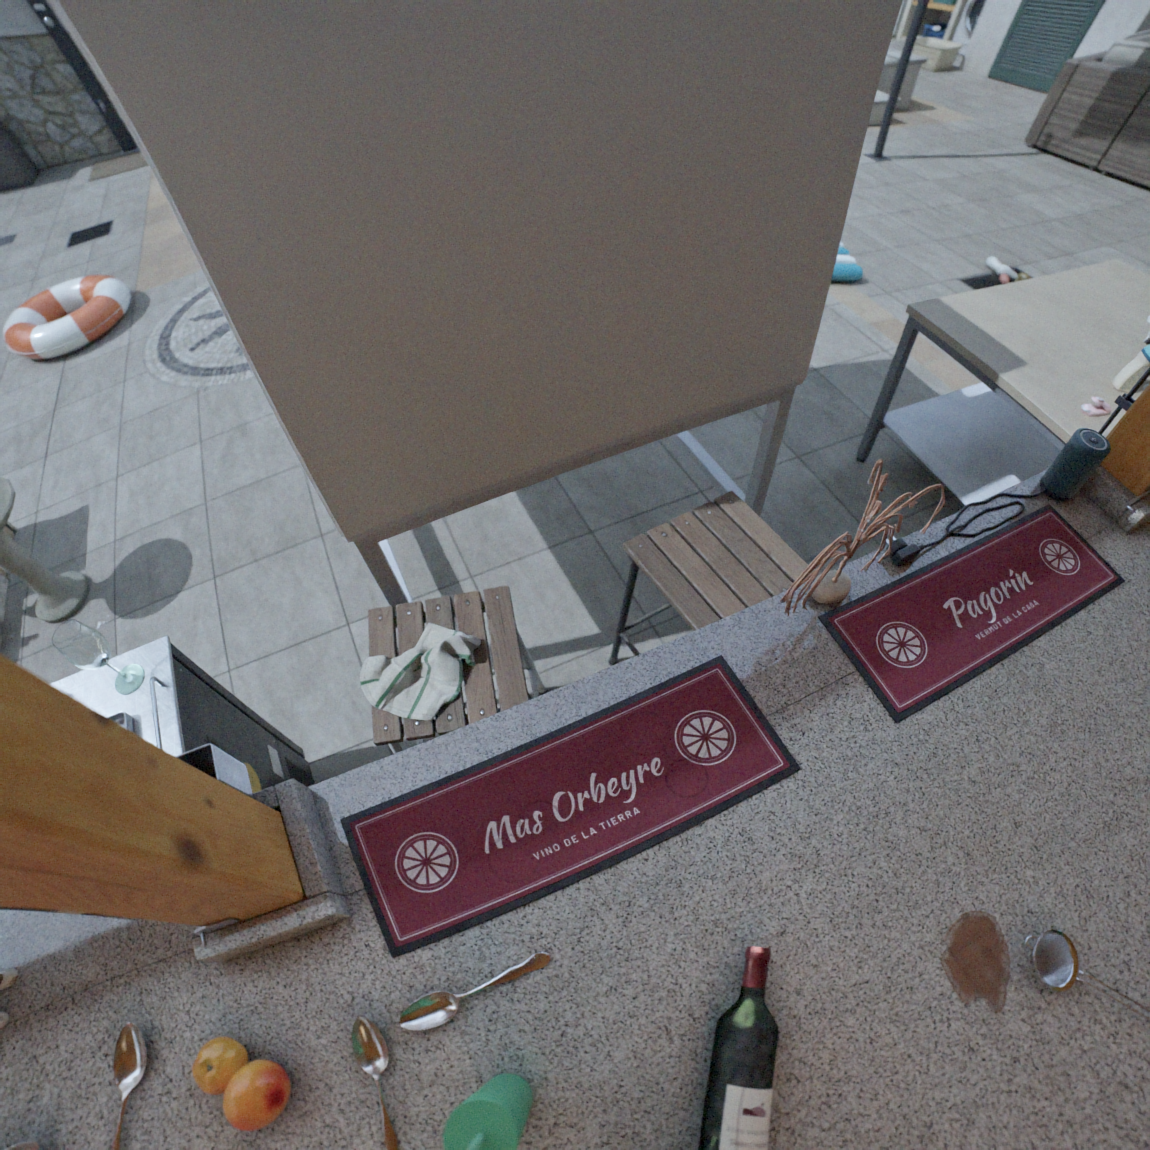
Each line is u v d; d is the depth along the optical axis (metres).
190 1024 0.703
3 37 5.039
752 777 0.881
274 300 0.854
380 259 0.880
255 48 0.594
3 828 0.348
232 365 3.084
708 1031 0.694
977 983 0.695
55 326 3.198
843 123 0.980
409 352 1.039
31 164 5.582
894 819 0.834
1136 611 0.997
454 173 0.818
